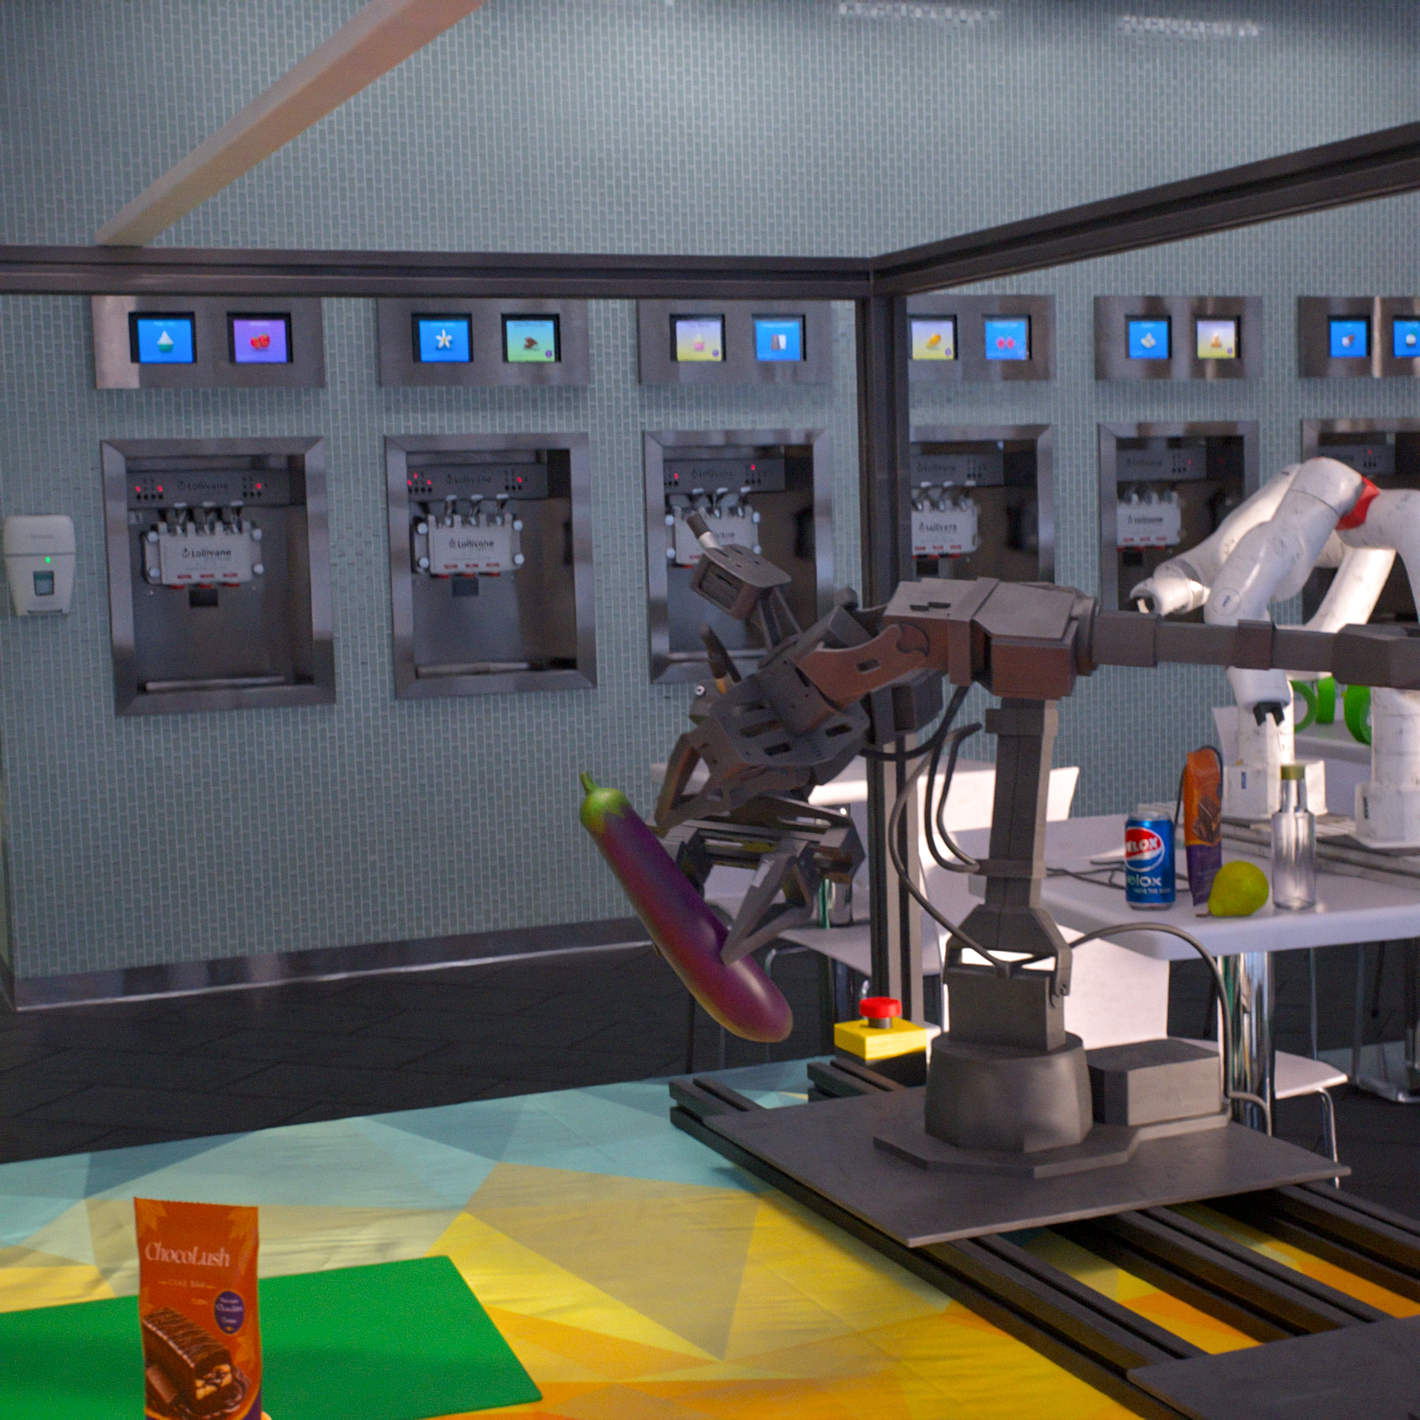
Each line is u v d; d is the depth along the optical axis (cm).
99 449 631.1
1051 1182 178.5
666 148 686.7
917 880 239.4
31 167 619.5
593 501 685.7
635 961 676.7
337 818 663.2
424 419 664.7
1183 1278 164.9
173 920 647.6
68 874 635.9
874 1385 151.0
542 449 682.7
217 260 207.9
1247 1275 157.9
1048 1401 147.5
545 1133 214.7
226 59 636.7
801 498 720.0
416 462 692.7
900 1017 239.7
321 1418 147.7
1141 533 781.7
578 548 683.4
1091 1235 175.6
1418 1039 515.4
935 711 168.4
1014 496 754.5
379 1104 520.9
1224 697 774.8
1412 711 316.3
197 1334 126.9
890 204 715.6
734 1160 202.7
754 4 694.0
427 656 698.7
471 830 678.6
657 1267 175.8
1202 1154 184.9
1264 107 764.4
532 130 670.8
